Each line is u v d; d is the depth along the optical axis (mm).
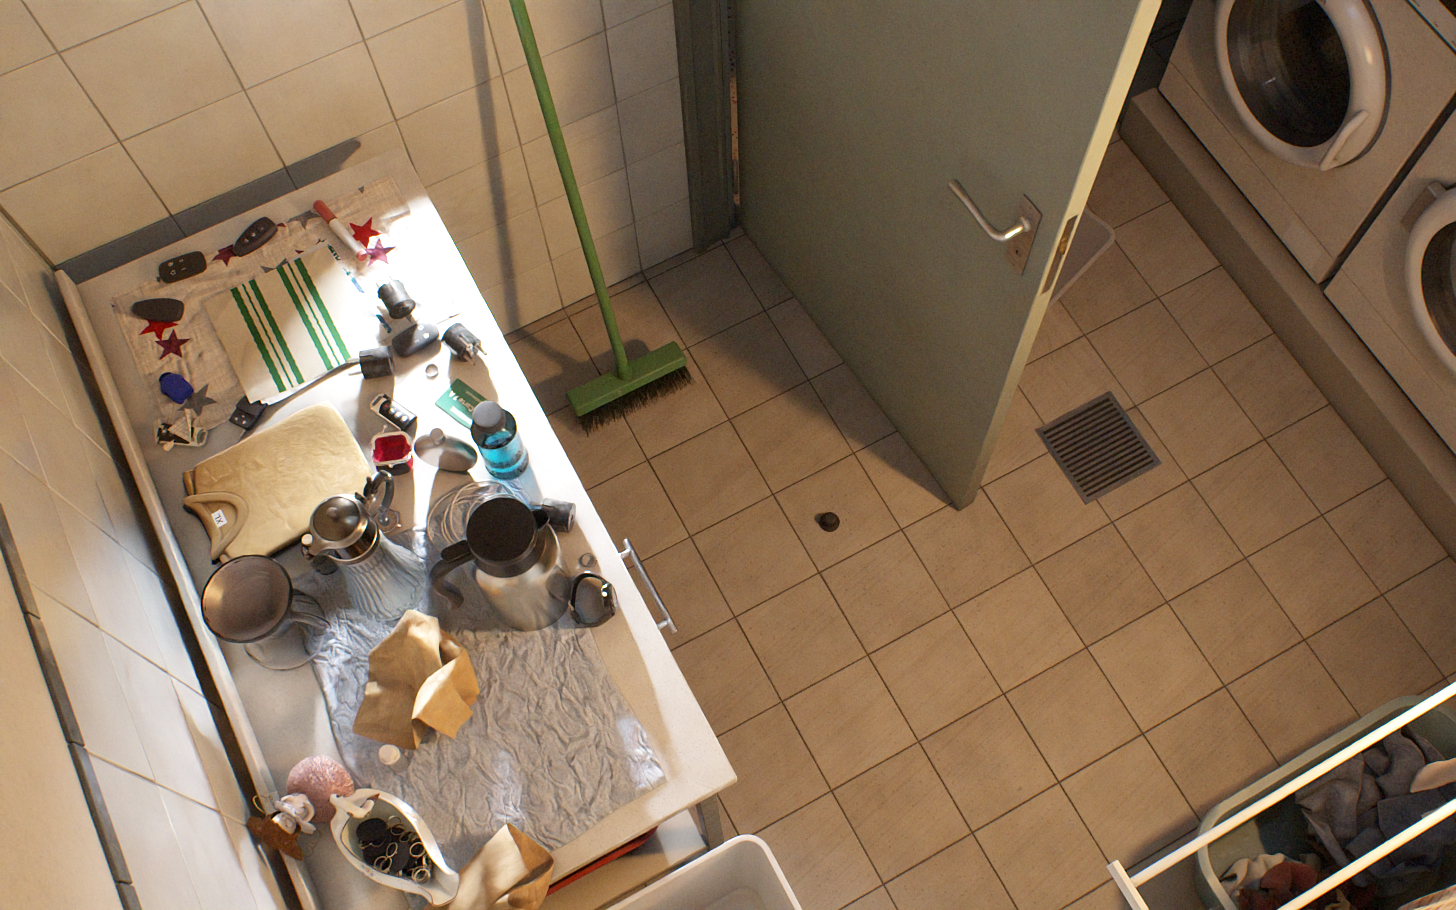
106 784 1382
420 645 1912
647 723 1926
